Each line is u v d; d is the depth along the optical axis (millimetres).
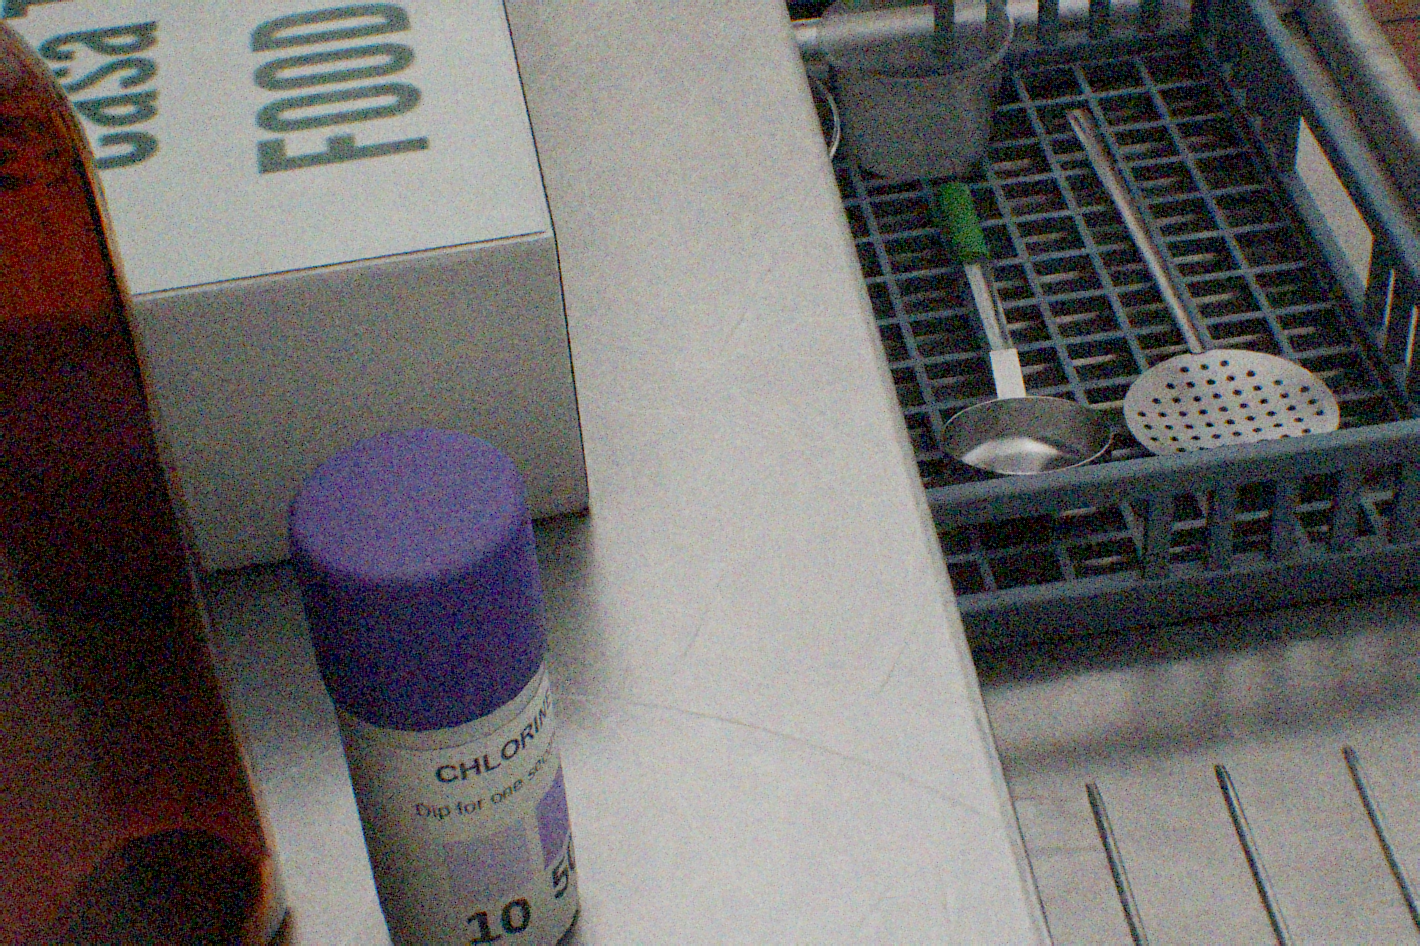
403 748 363
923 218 1481
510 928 390
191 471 458
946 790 422
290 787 432
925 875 409
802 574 465
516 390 460
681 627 456
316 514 351
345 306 441
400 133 467
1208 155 1485
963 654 448
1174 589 1194
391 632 345
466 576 343
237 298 436
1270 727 1155
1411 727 1150
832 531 474
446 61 486
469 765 365
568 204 562
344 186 455
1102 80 1585
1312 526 1249
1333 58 1562
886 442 493
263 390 449
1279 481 1162
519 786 374
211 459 457
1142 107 1558
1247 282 1389
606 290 537
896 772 426
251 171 461
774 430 498
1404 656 1184
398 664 349
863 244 1439
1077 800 1128
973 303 1388
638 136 582
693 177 568
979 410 1278
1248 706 1166
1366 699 1165
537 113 592
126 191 458
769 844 416
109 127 475
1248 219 1461
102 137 473
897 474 485
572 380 462
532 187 451
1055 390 1326
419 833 374
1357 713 1158
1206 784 1131
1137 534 1236
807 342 519
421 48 491
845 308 527
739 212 556
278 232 445
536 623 363
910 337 1368
